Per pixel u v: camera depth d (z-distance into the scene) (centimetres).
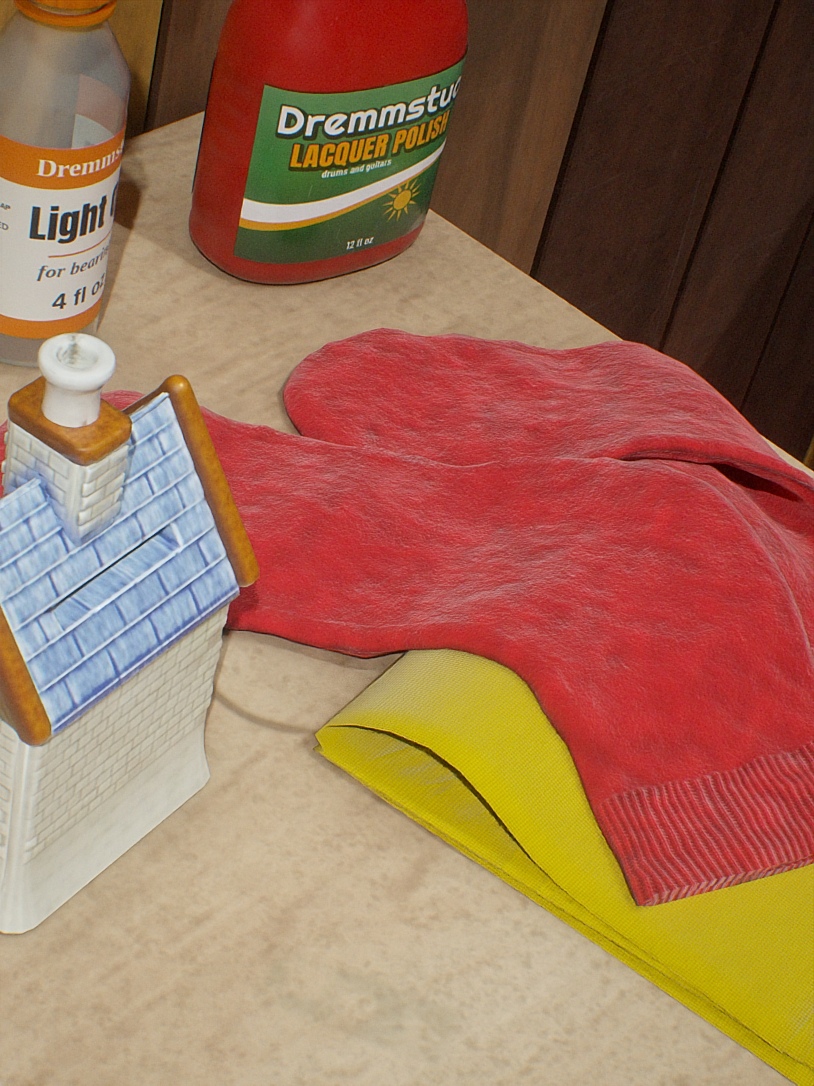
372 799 53.3
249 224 66.3
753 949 51.5
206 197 67.0
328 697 55.6
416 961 49.9
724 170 114.3
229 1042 47.2
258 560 57.3
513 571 57.3
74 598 45.0
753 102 111.8
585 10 93.5
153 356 64.5
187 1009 47.7
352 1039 47.9
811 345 140.4
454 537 59.2
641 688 54.7
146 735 48.8
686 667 55.3
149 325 65.6
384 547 58.5
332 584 57.3
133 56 72.4
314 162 65.0
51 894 48.5
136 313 65.9
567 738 53.6
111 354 42.6
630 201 108.0
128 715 47.3
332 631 56.1
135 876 50.1
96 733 46.4
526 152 97.1
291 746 54.1
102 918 49.0
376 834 52.5
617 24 96.3
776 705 55.7
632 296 114.9
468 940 50.7
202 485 47.2
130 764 48.9
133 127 74.7
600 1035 49.3
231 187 65.9
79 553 44.5
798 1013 50.4
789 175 121.2
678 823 53.1
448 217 95.3
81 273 61.2
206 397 63.6
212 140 65.8
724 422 63.1
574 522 59.0
